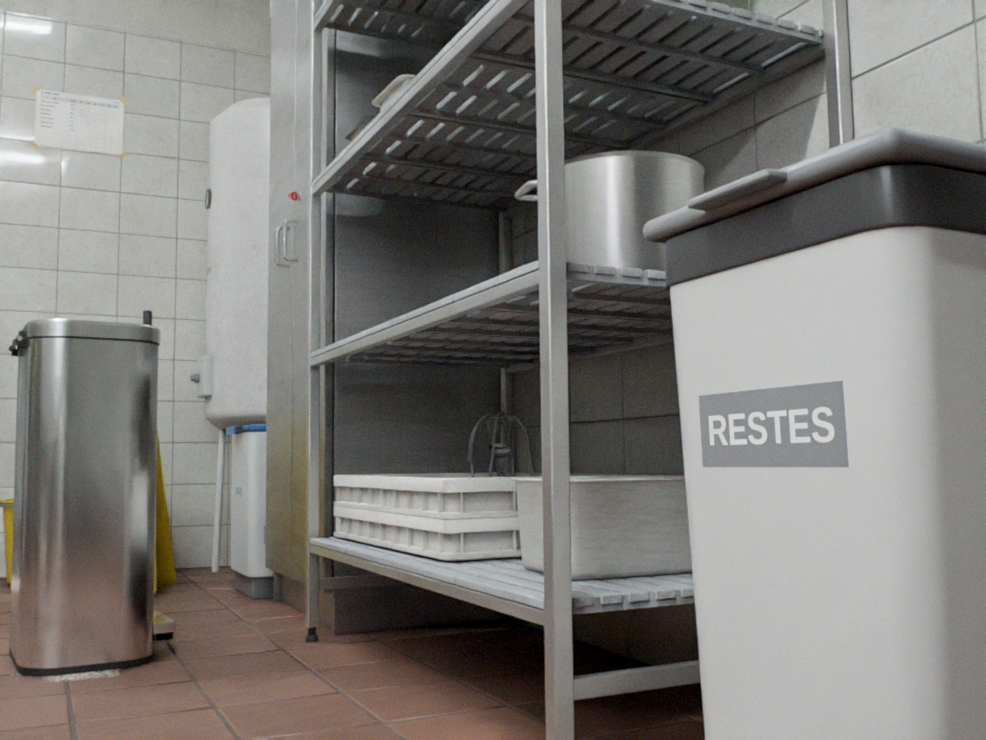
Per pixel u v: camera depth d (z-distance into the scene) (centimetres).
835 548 83.0
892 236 78.4
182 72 361.4
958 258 79.7
